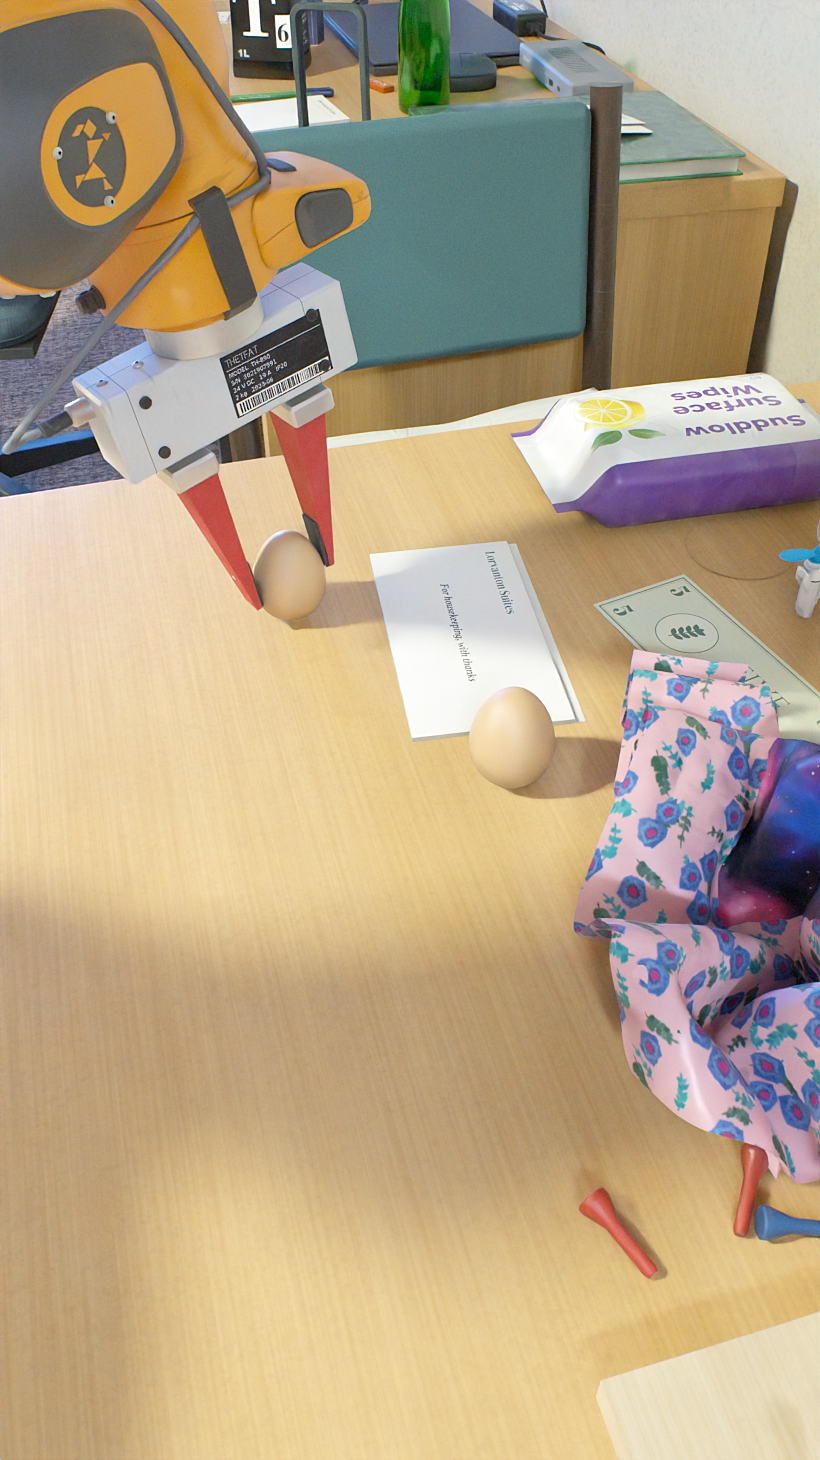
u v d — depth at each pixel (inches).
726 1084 16.54
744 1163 17.40
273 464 32.34
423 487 31.41
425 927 20.99
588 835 22.51
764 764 21.57
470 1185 17.52
